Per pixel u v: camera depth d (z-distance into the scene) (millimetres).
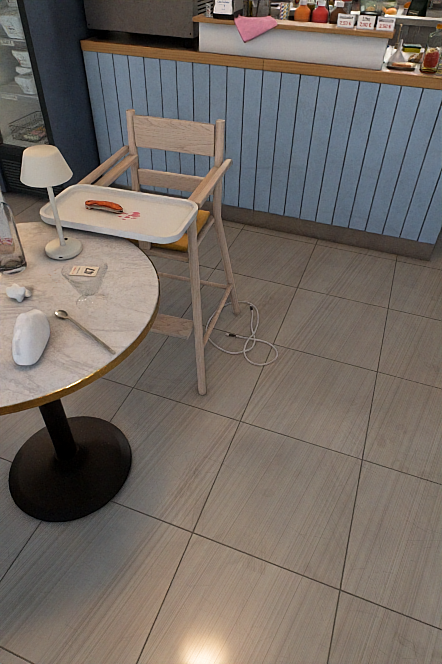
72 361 938
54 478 1516
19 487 1505
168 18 2315
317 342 2076
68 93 2533
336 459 1630
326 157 2442
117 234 1271
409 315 2229
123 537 1415
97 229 1280
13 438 1672
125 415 1757
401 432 1720
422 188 2351
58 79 2455
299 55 2198
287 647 1208
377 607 1282
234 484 1552
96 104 2702
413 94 2110
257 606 1279
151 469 1588
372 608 1280
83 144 2764
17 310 1055
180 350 2024
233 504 1499
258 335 2106
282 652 1200
